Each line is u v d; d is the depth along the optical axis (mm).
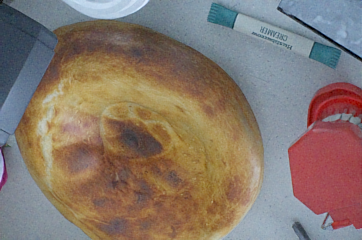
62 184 772
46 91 727
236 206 730
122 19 729
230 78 697
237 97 697
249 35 690
